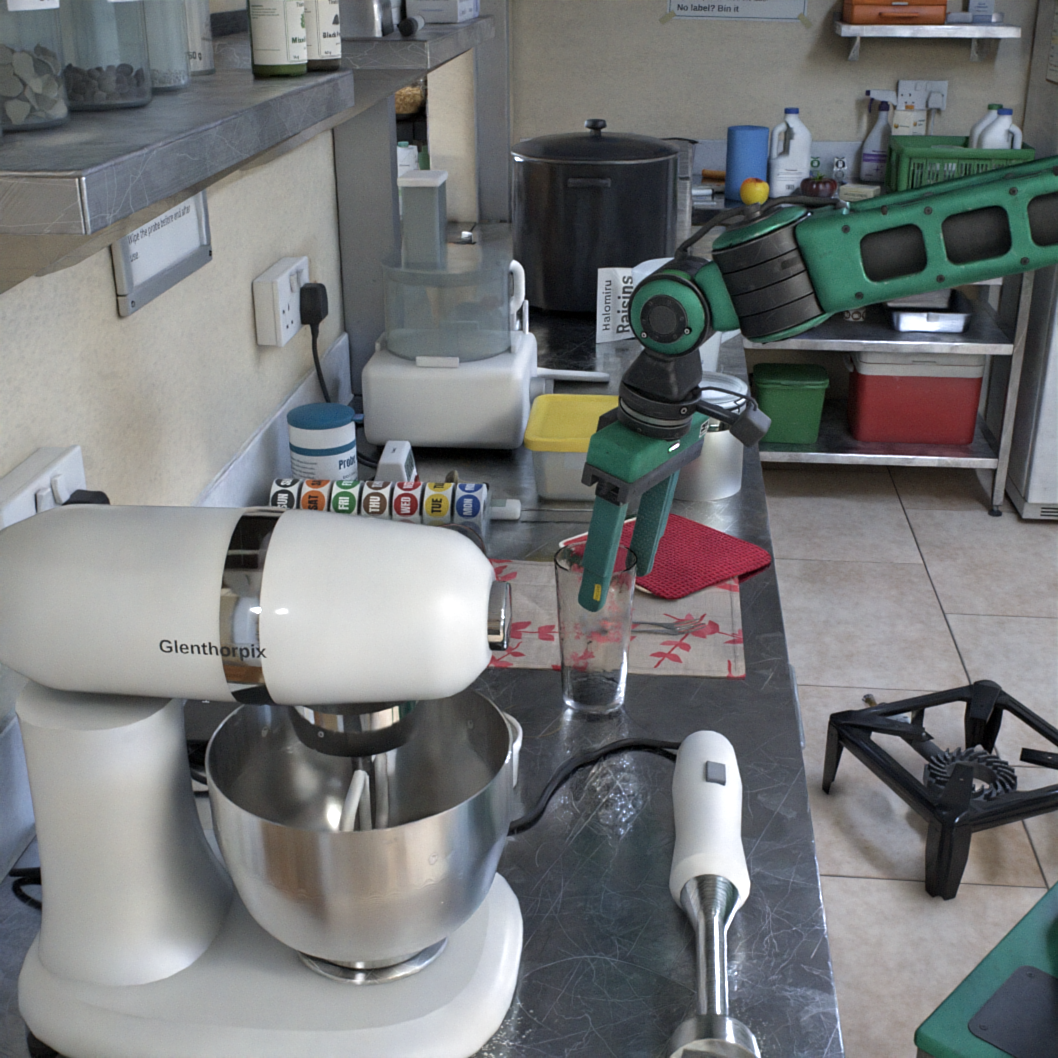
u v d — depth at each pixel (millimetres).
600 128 2652
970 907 2414
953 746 2899
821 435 4190
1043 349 3822
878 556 3799
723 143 4259
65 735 851
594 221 2577
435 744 999
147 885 905
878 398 4070
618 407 1166
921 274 1002
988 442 4127
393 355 1957
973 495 4214
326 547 815
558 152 2568
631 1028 919
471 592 815
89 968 909
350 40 1456
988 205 973
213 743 901
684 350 1095
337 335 2134
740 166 3824
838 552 3825
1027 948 1164
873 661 3245
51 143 699
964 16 3935
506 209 3590
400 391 1916
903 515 4069
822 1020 925
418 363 1907
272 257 1772
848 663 3237
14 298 1078
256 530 823
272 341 1713
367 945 852
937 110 4163
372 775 1012
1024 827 2636
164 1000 894
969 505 4139
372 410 1932
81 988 905
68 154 661
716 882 985
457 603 806
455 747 990
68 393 1183
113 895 899
